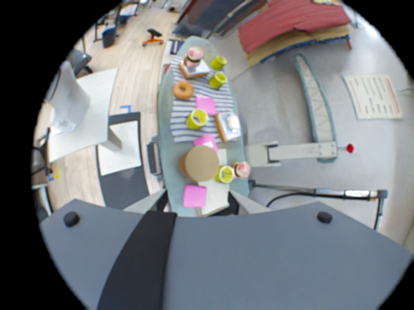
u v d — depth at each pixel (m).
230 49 0.649
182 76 0.347
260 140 0.689
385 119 0.135
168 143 0.347
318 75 0.322
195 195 0.404
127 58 0.535
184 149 0.386
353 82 0.200
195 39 0.343
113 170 0.710
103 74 0.132
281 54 0.404
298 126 0.493
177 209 0.367
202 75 0.382
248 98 0.678
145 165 0.957
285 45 0.270
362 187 0.286
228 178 0.465
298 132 0.501
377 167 0.216
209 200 0.451
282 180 0.626
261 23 0.220
